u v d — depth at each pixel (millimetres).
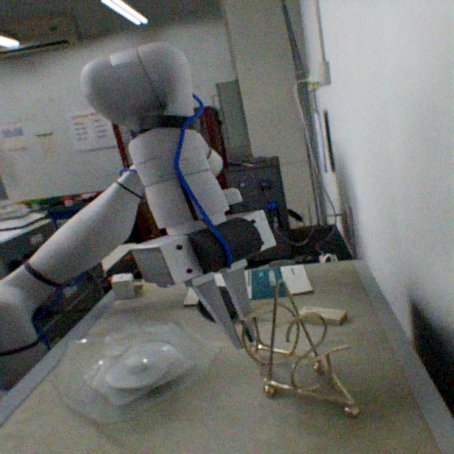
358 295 718
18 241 989
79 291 1134
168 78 424
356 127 1196
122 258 1885
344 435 415
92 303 1251
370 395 467
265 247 489
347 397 437
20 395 560
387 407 445
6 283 776
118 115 451
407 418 425
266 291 778
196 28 4566
